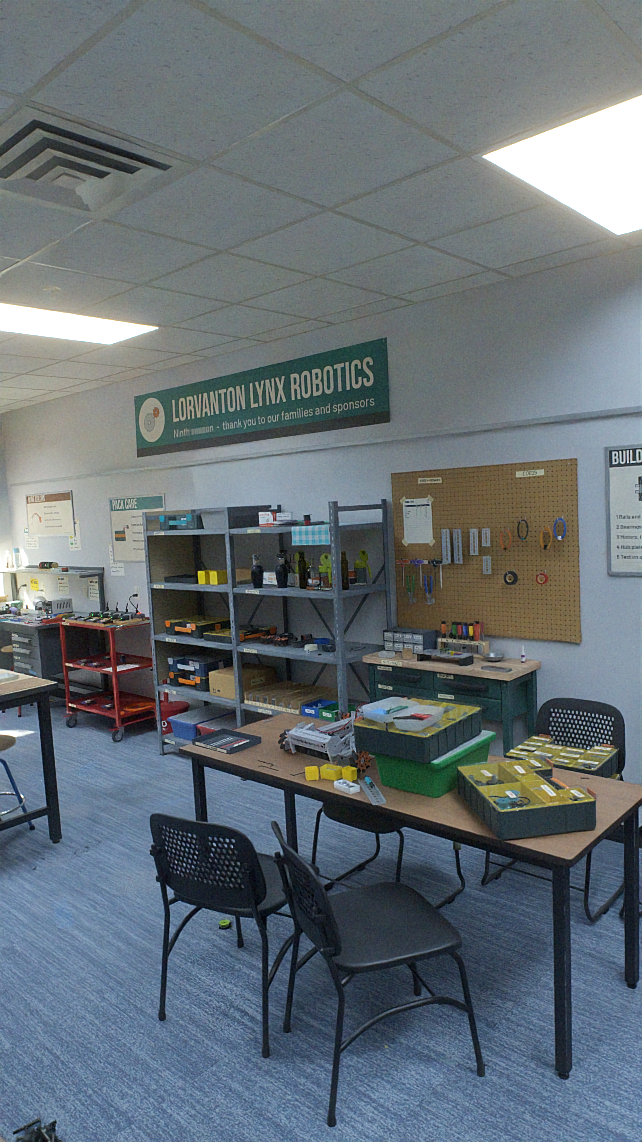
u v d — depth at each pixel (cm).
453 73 199.0
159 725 564.6
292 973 257.7
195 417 576.9
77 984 292.2
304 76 197.0
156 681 561.4
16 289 367.1
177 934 275.7
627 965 271.6
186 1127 220.5
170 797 482.1
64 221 285.8
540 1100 223.3
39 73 188.4
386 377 454.5
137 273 353.8
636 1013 258.5
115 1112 227.4
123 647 677.5
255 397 531.2
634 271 353.3
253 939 317.6
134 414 631.1
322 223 303.2
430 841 400.4
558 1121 215.2
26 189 252.7
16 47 177.1
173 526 548.2
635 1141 206.5
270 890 266.7
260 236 313.5
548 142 240.0
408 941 230.9
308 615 519.0
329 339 482.0
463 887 346.3
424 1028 257.7
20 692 400.1
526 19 177.0
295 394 505.5
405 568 457.2
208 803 469.0
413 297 422.8
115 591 677.1
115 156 232.4
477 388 415.1
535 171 261.7
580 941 302.9
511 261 365.6
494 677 386.2
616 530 371.1
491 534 415.8
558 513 388.5
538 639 405.7
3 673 448.3
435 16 174.5
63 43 176.8
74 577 722.5
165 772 529.1
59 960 308.9
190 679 558.6
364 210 291.8
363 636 487.9
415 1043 250.7
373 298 420.7
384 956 223.8
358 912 249.4
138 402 624.9
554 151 246.7
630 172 265.8
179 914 340.5
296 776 298.0
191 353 542.1
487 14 174.1
